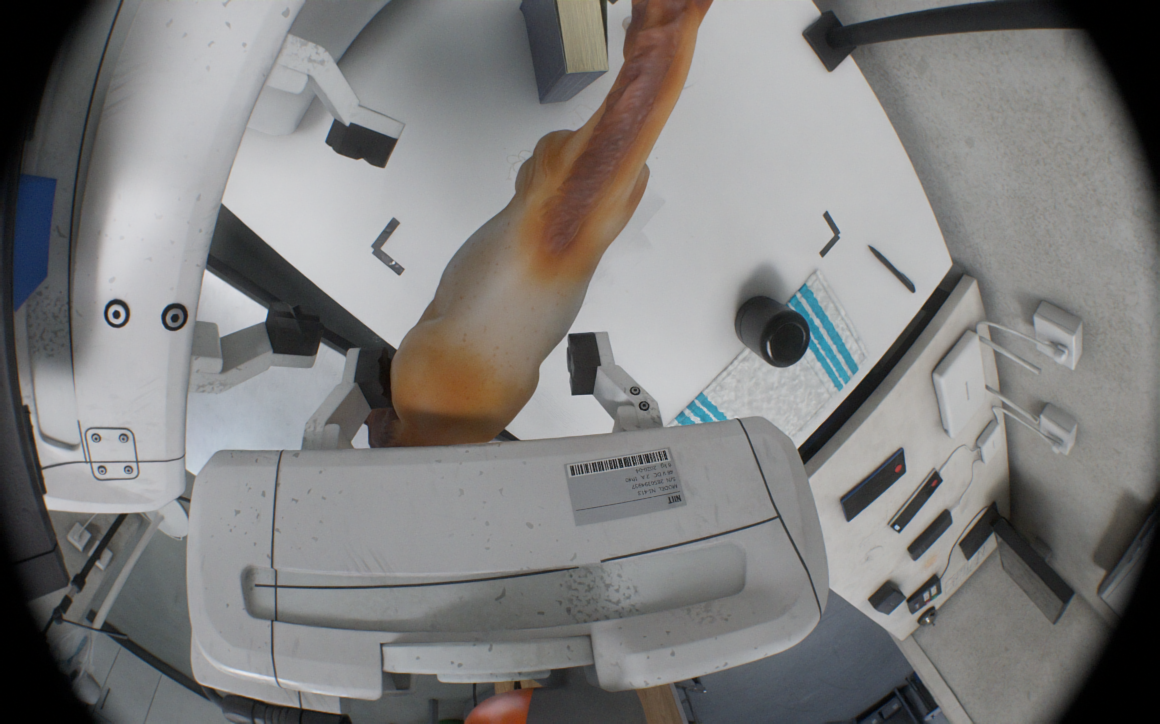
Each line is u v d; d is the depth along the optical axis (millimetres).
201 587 93
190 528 103
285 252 436
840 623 2465
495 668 84
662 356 563
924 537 833
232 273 541
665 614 105
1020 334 499
